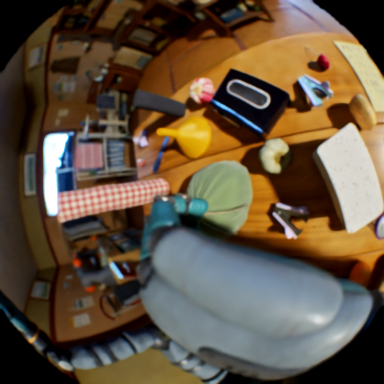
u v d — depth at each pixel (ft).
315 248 0.485
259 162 0.677
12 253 1.750
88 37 2.157
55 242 5.501
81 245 6.852
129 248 4.838
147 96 0.722
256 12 1.022
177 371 1.011
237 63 0.608
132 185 0.997
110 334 1.869
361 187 0.199
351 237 0.327
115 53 4.143
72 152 7.050
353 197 0.227
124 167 6.774
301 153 0.512
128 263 4.069
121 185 0.940
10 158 2.577
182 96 0.976
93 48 3.063
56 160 6.090
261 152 0.550
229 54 2.512
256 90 0.545
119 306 3.233
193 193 0.643
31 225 4.322
